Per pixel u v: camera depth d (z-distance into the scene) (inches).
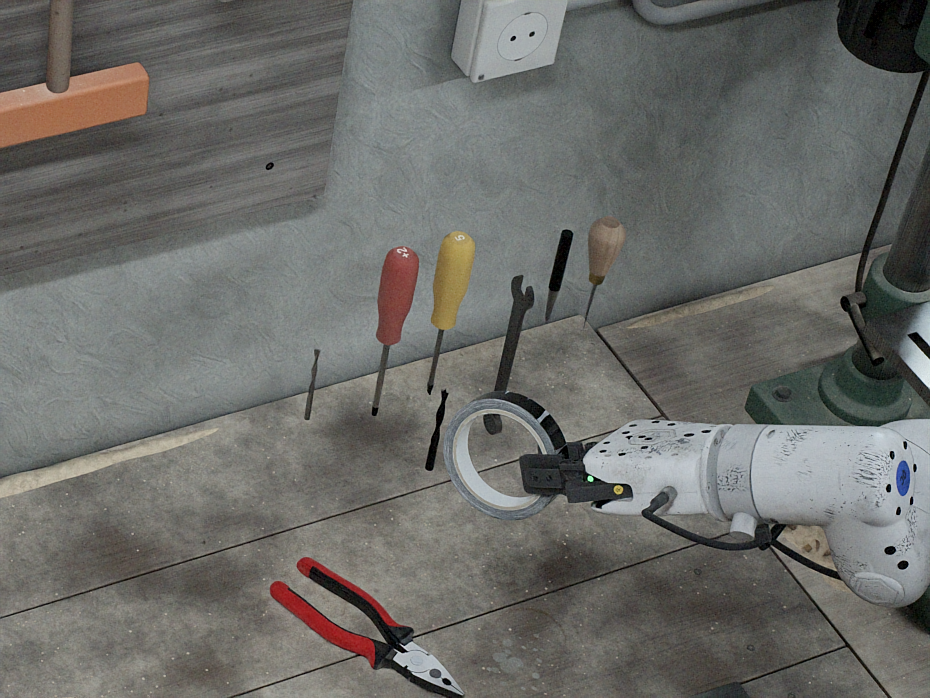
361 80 86.08
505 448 94.78
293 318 93.00
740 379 100.28
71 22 74.79
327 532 90.99
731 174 98.96
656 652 88.22
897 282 93.09
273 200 86.38
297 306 92.64
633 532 92.24
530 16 85.15
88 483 91.73
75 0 76.41
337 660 86.80
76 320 87.85
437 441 92.58
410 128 88.83
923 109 101.74
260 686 85.74
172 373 92.06
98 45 78.05
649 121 94.48
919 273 92.46
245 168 84.69
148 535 90.16
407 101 87.82
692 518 92.99
